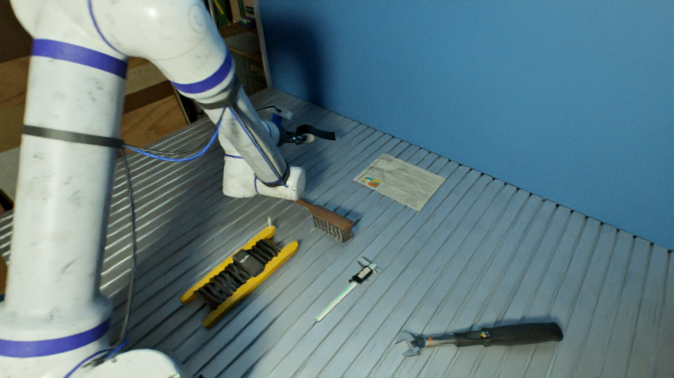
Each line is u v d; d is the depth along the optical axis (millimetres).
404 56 1263
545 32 944
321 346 852
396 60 1294
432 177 1301
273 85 1861
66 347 511
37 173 487
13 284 499
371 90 1450
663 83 844
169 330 876
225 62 569
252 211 1184
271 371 802
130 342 855
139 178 1324
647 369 790
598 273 981
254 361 817
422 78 1264
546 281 964
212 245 1077
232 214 1175
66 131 489
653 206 1004
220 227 1132
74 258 518
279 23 1587
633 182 1003
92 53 496
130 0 447
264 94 1821
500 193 1233
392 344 853
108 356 533
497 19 1002
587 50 906
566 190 1144
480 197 1235
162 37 473
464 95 1195
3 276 1749
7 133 1990
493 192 1236
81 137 500
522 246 1056
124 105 2390
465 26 1070
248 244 1035
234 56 2156
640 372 786
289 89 1803
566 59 947
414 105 1351
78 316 527
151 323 891
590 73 929
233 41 2166
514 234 1091
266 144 799
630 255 1036
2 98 1985
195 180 1310
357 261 1019
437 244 1066
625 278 971
